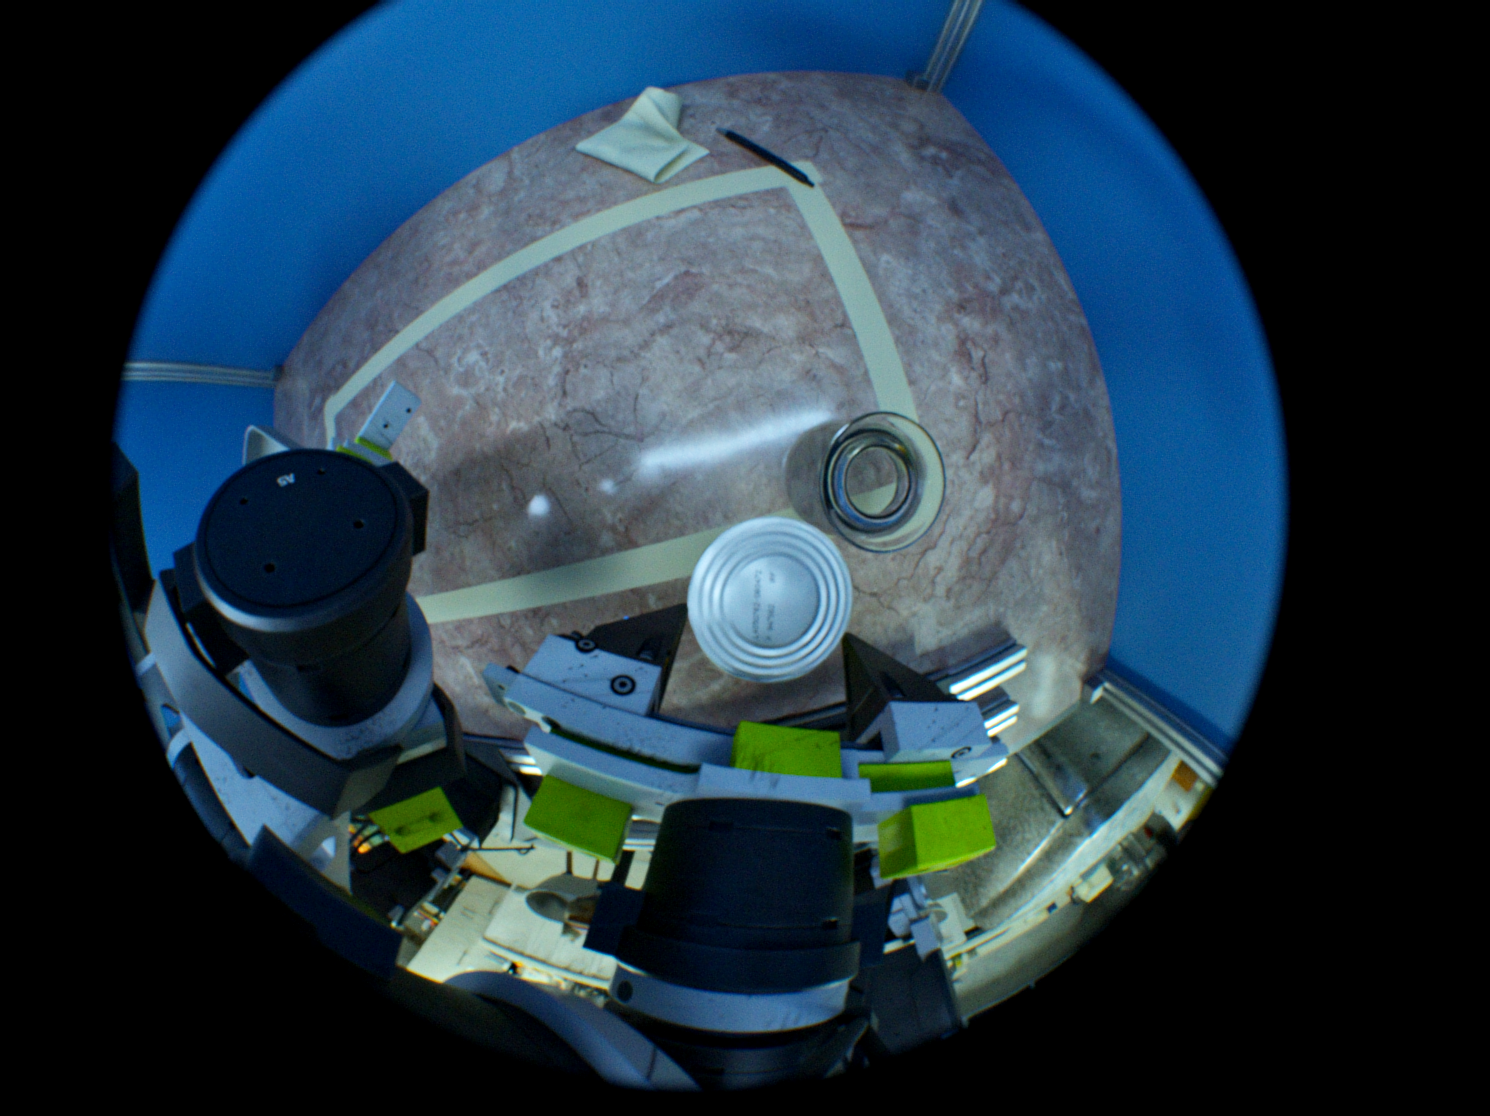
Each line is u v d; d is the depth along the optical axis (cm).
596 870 113.1
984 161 21.1
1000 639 27.1
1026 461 25.3
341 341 33.1
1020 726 27.3
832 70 21.3
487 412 30.7
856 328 26.4
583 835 6.9
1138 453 19.1
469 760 30.9
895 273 25.3
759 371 27.7
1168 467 14.3
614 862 6.9
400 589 5.8
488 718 34.7
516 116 22.4
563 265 28.6
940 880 61.4
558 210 28.0
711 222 26.7
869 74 20.8
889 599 28.2
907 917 8.5
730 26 14.6
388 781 5.6
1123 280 13.1
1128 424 19.9
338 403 33.8
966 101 16.8
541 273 28.9
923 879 11.6
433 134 18.6
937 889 59.5
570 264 28.5
